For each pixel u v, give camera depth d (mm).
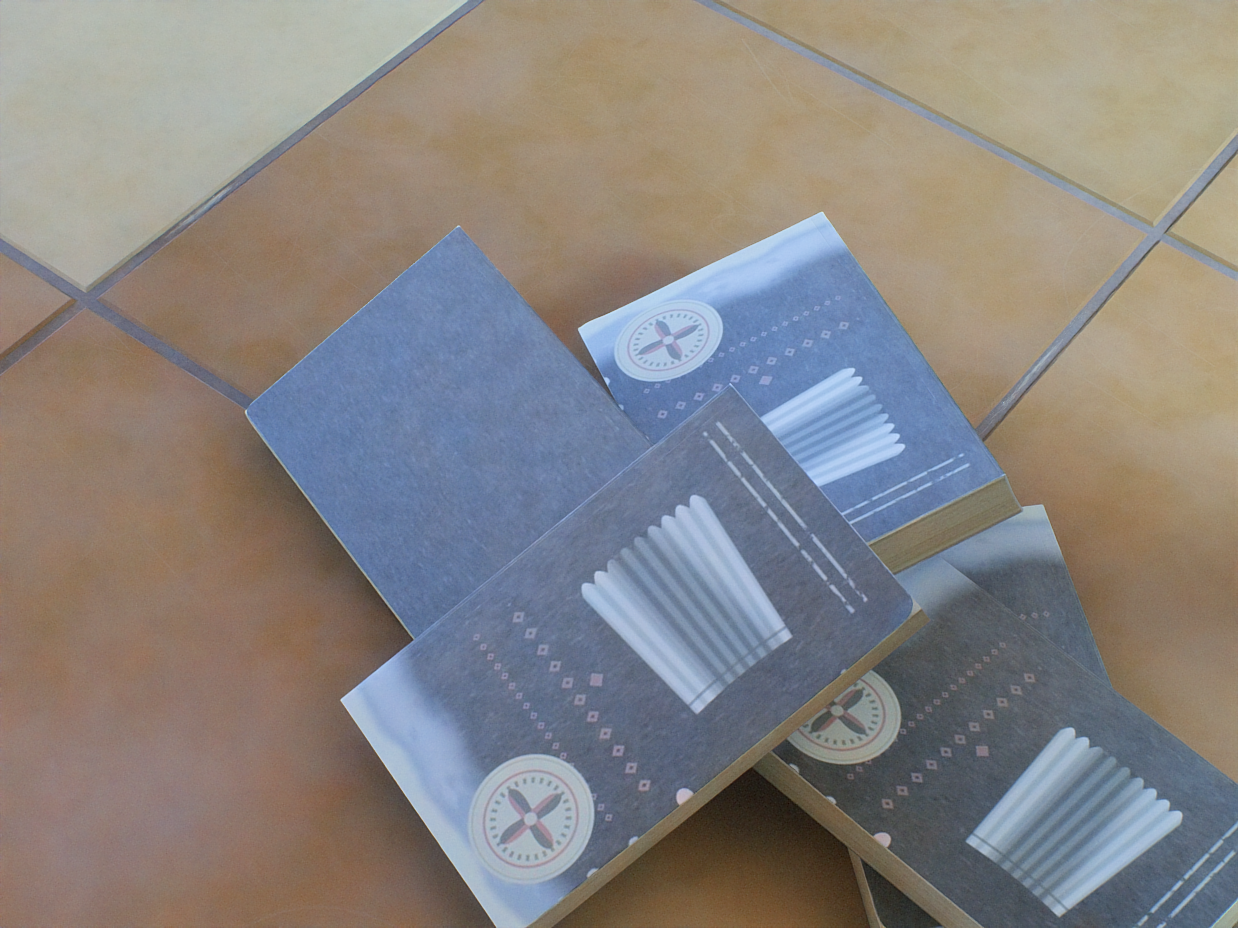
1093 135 1163
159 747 909
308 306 1060
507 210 1106
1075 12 1224
